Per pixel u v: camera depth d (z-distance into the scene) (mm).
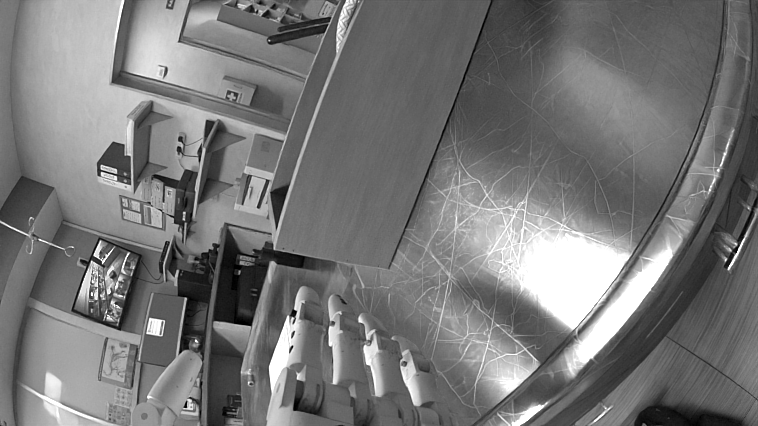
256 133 1883
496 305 172
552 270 145
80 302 1470
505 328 161
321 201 238
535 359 138
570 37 156
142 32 2087
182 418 1482
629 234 112
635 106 116
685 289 259
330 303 166
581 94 147
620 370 336
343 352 119
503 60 210
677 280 98
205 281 2095
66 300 1504
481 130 218
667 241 86
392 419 91
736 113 59
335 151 229
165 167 1857
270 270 771
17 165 1288
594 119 138
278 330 608
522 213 172
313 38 3636
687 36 85
